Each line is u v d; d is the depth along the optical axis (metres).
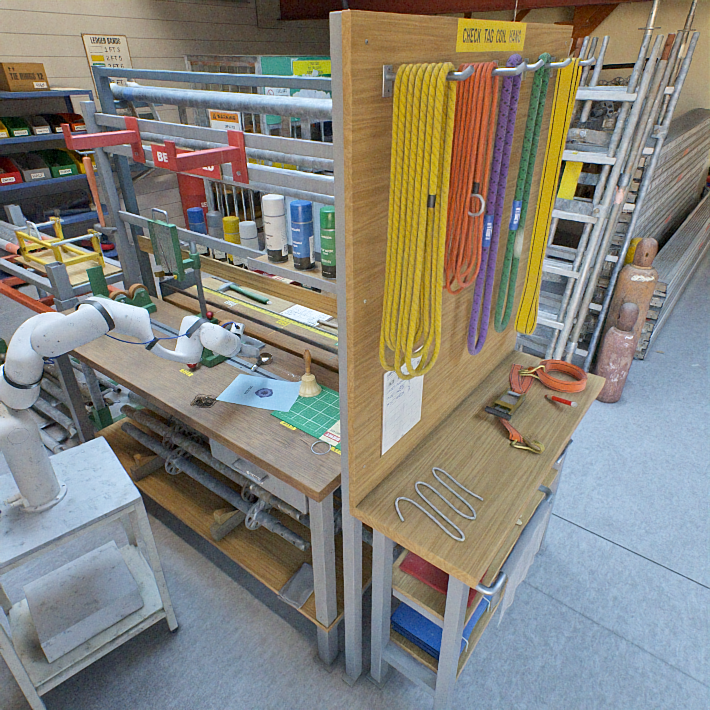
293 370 1.848
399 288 1.025
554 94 1.463
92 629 1.736
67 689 1.757
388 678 1.772
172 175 5.942
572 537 2.278
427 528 1.259
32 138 4.371
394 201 0.956
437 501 1.334
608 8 6.344
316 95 3.948
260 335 2.159
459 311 1.469
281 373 1.831
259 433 1.542
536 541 1.439
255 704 1.707
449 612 1.356
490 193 1.276
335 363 1.962
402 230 0.970
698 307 4.303
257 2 6.148
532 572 2.126
